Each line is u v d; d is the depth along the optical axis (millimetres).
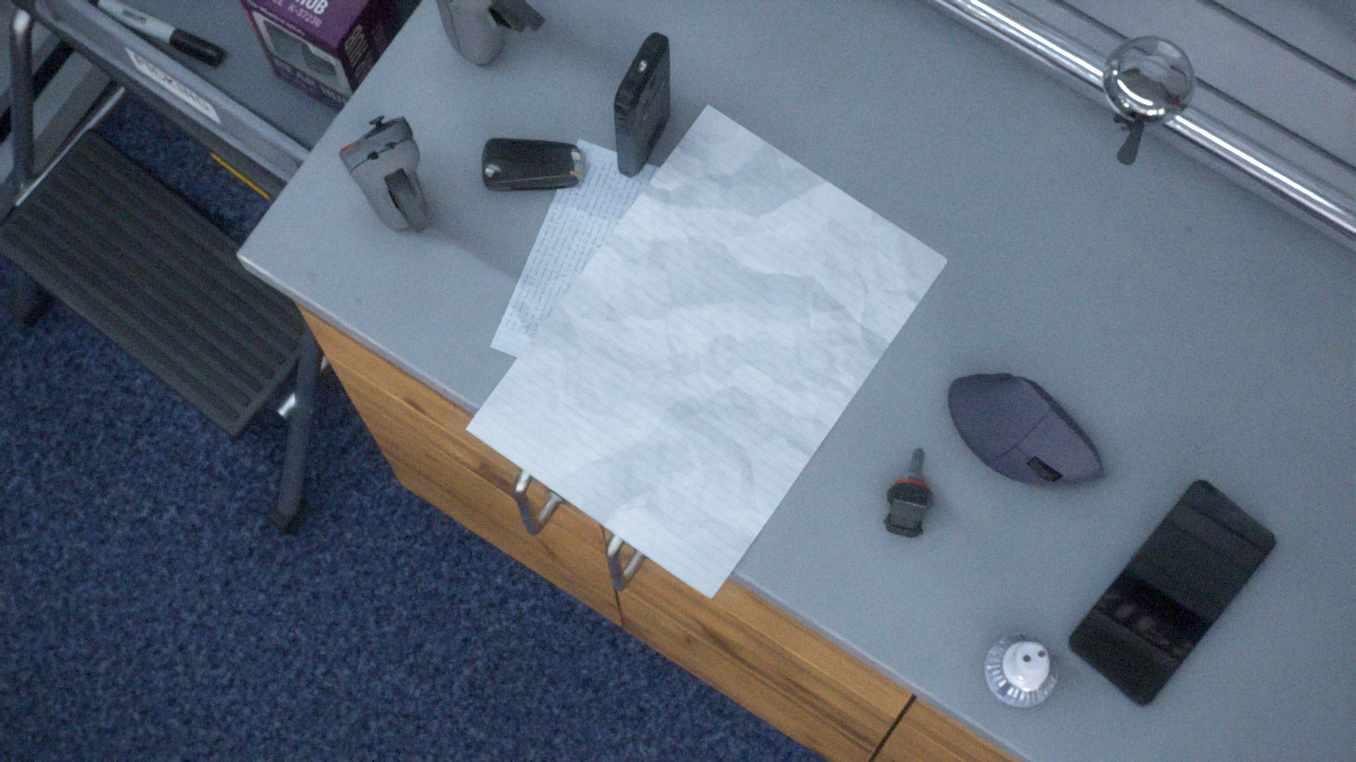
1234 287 1506
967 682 1426
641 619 2054
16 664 2284
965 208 1524
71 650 2288
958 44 1562
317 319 1667
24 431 2359
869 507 1461
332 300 1506
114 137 2461
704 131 1542
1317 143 1414
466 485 1963
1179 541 1443
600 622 2295
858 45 1562
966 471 1468
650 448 1473
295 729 2263
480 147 1539
